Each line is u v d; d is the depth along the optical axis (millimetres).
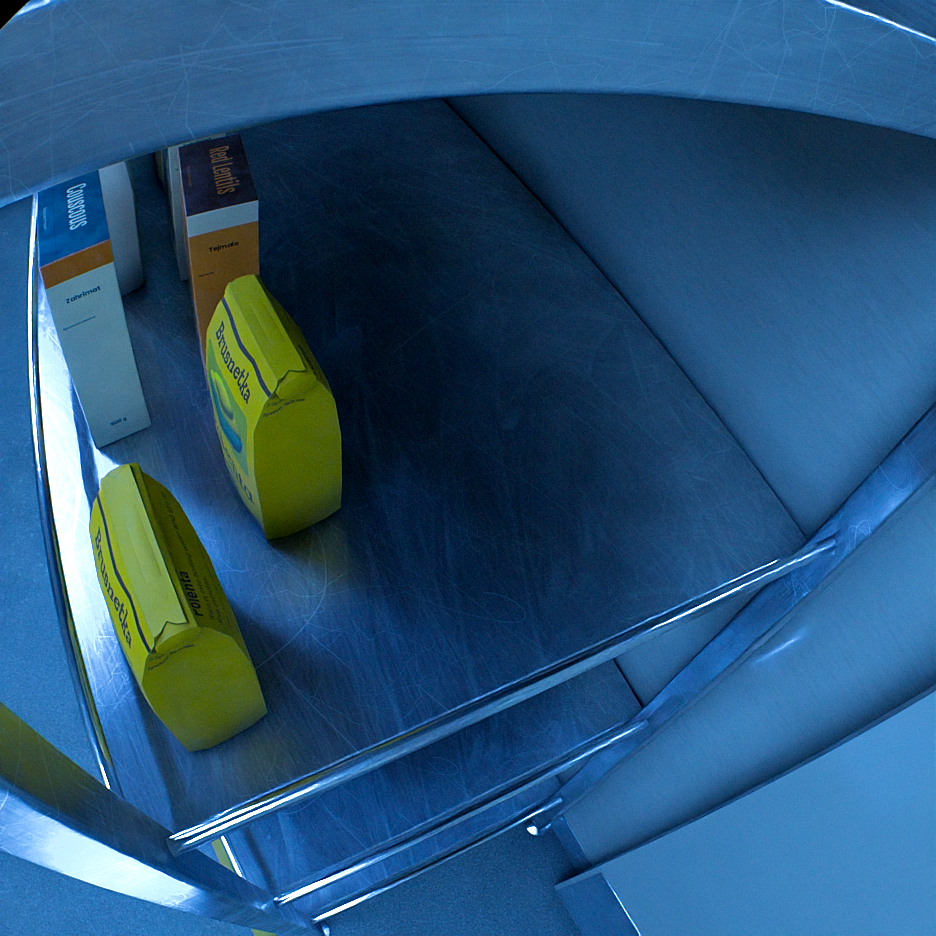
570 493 502
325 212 575
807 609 584
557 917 1302
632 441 539
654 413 559
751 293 502
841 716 592
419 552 451
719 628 697
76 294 306
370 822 726
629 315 606
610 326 593
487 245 603
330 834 708
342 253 554
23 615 1220
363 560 438
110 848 206
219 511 424
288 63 72
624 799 1033
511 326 561
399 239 579
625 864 964
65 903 1022
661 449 544
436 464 483
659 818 960
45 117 55
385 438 481
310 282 530
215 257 364
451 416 505
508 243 612
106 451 416
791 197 431
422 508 465
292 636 404
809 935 639
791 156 414
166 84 64
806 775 565
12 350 1465
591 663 396
